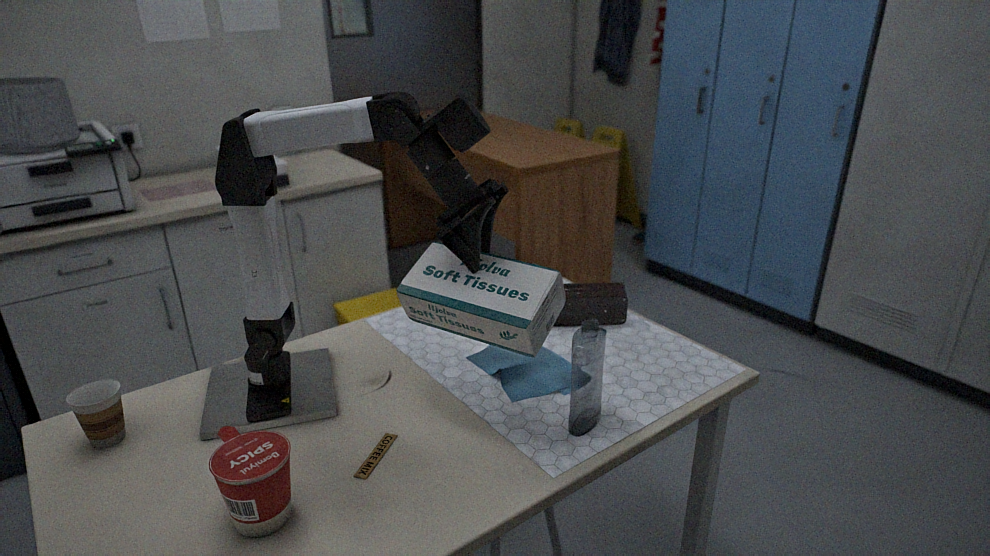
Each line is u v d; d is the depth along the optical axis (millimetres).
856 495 1898
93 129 2061
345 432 1044
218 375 1173
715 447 1248
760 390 2384
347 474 955
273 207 1017
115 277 1964
